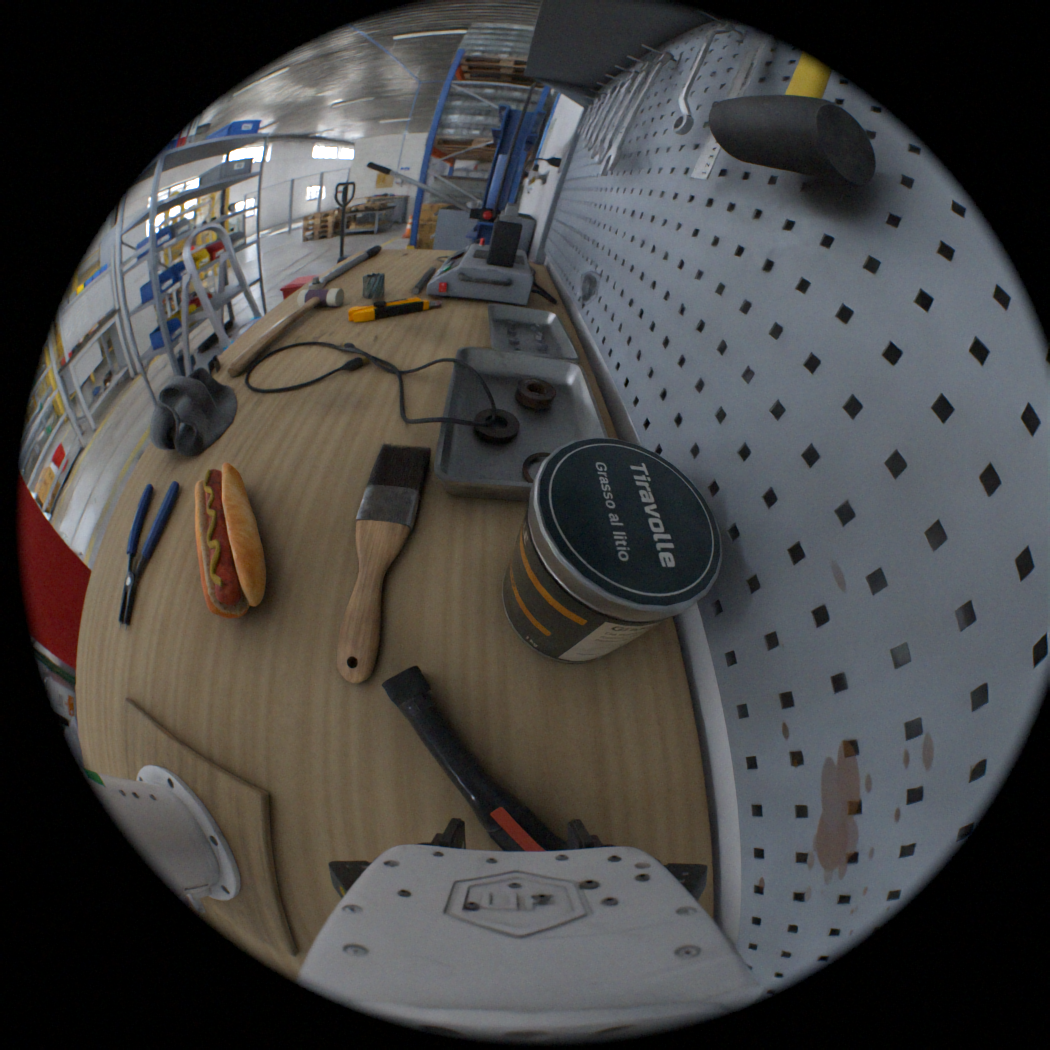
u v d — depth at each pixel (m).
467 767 0.156
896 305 0.068
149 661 0.113
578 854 0.076
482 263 0.571
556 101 0.873
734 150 0.086
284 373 0.351
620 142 0.250
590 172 0.471
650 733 0.218
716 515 0.217
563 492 0.170
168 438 0.219
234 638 0.170
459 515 0.294
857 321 0.095
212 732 0.118
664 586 0.152
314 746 0.152
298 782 0.130
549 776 0.185
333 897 0.076
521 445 0.365
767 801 0.118
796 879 0.061
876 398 0.095
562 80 0.337
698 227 0.204
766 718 0.144
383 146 3.999
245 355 0.326
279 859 0.079
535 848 0.125
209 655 0.151
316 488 0.268
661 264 0.271
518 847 0.126
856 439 0.110
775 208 0.119
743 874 0.099
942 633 0.056
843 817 0.064
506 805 0.145
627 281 0.348
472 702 0.206
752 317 0.171
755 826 0.116
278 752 0.137
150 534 0.160
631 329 0.344
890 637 0.083
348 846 0.113
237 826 0.075
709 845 0.157
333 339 0.421
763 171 0.110
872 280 0.076
